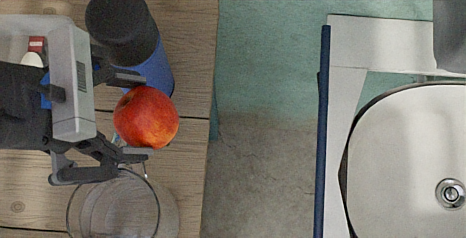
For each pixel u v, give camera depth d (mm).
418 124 954
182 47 866
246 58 1118
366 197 928
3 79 455
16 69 472
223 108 1524
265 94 1359
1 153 826
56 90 431
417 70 859
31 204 810
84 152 541
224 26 968
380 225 919
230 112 1561
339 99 848
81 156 826
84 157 826
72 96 439
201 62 860
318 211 807
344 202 826
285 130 1716
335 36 871
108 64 565
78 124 433
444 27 516
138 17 593
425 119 952
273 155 1698
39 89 414
